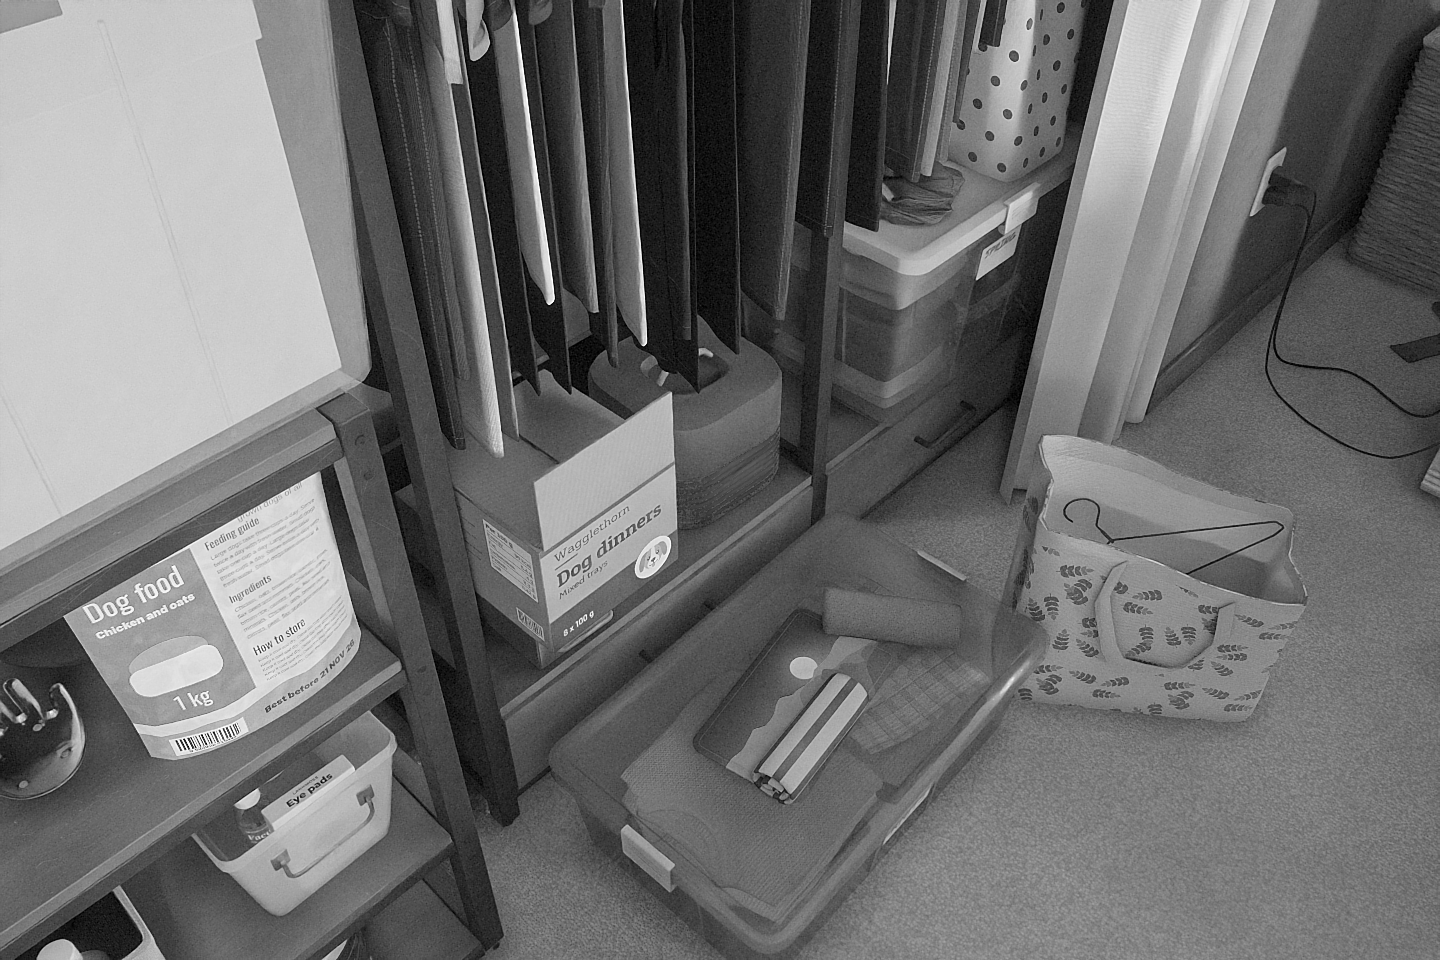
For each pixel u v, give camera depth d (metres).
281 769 1.100
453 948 1.530
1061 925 1.582
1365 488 2.176
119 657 0.983
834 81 1.387
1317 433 2.285
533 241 1.208
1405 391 2.375
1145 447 2.257
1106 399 2.061
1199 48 1.648
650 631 1.699
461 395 1.279
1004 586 2.009
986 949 1.559
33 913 0.968
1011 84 1.693
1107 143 1.701
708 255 1.443
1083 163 1.698
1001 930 1.577
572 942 1.566
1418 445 2.260
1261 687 1.750
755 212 1.524
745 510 1.783
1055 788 1.730
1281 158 2.191
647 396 1.675
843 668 1.644
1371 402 2.351
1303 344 2.485
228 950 1.264
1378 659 1.897
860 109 1.468
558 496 1.294
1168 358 2.288
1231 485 2.183
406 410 1.170
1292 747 1.779
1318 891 1.615
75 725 1.077
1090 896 1.611
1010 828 1.684
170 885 1.317
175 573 0.975
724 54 1.252
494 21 0.971
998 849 1.661
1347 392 2.373
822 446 1.817
